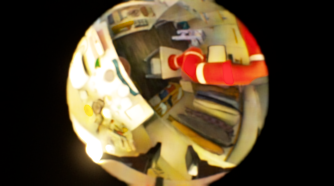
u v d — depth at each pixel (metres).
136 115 0.452
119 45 0.656
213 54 0.309
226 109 0.417
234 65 0.106
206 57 0.354
